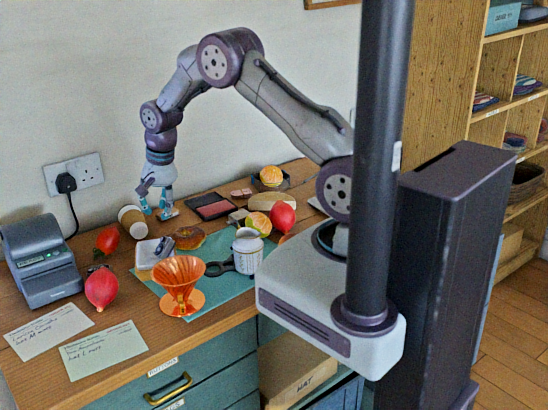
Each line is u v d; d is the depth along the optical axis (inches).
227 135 63.56
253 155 67.40
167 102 37.38
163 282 43.01
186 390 43.60
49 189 51.53
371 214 22.74
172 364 41.14
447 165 26.06
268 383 55.56
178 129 58.88
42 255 45.74
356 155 22.03
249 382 48.50
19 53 45.82
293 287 28.92
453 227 23.73
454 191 23.45
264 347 60.43
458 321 29.03
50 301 44.02
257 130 66.30
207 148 62.38
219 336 43.53
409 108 79.39
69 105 50.21
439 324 26.75
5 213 50.08
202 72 33.11
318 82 70.01
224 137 63.39
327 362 58.84
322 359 58.49
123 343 39.67
